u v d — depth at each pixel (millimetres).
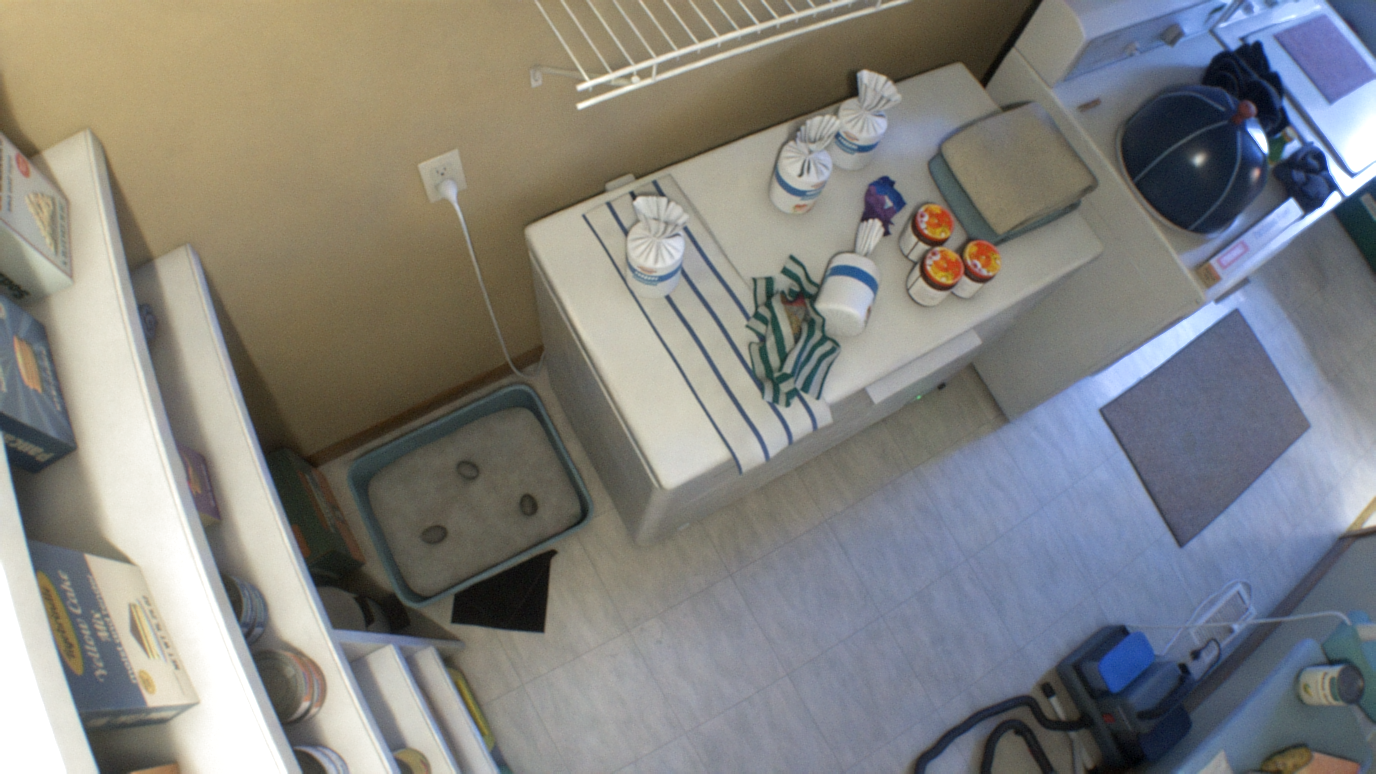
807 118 1531
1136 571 2152
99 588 534
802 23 1374
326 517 1784
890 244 1447
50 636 368
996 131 1416
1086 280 1714
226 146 939
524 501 1968
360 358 1660
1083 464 2254
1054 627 2073
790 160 1341
